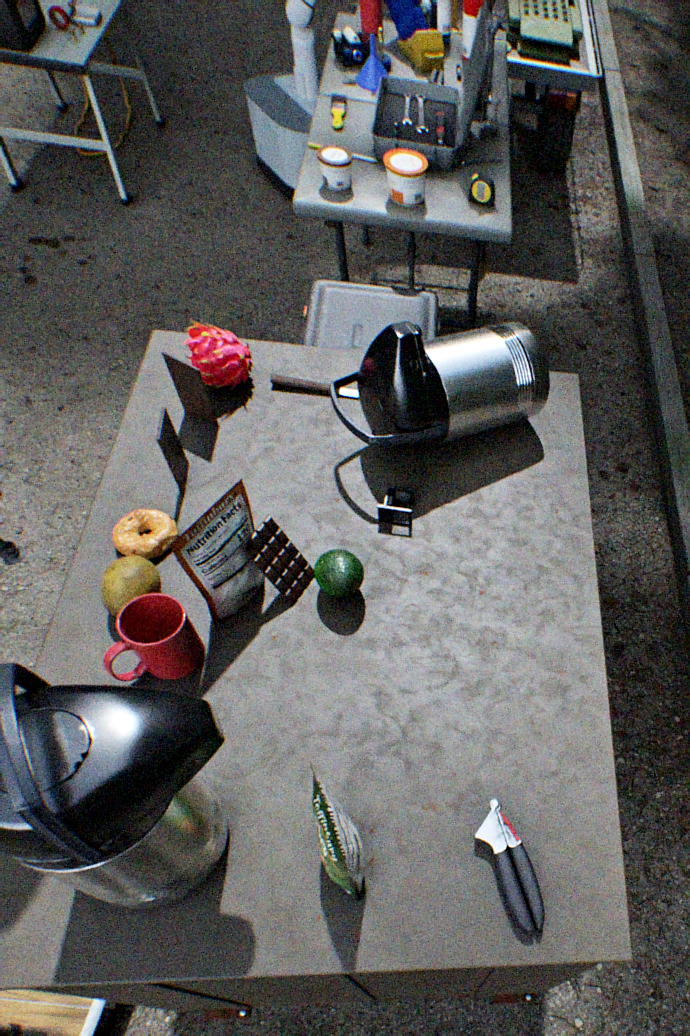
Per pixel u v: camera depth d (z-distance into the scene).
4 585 2.008
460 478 1.243
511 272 3.125
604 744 1.041
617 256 3.325
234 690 0.984
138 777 0.621
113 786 0.608
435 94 2.196
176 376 1.141
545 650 1.102
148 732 0.637
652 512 2.570
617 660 2.236
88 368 2.447
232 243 2.899
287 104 2.923
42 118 3.088
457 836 0.939
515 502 1.238
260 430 1.219
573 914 0.916
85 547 1.053
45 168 2.925
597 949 0.900
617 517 2.530
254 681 0.996
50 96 3.176
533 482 1.268
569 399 1.391
